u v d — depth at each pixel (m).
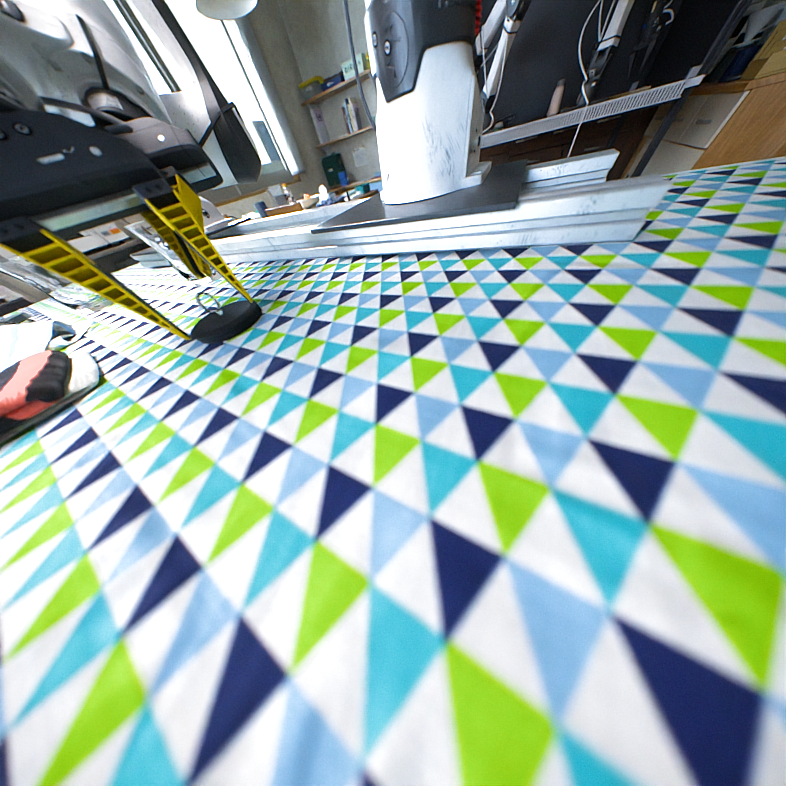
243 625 0.067
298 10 1.799
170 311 0.304
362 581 0.068
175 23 0.242
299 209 1.294
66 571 0.089
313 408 0.123
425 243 0.249
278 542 0.080
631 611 0.054
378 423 0.107
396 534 0.075
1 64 0.139
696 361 0.095
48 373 0.183
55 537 0.100
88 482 0.119
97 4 0.198
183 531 0.090
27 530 0.106
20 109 0.138
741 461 0.069
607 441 0.081
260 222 0.553
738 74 0.912
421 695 0.052
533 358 0.115
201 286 0.366
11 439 0.164
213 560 0.081
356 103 2.088
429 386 0.117
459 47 0.183
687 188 0.229
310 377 0.142
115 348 0.250
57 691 0.065
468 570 0.065
